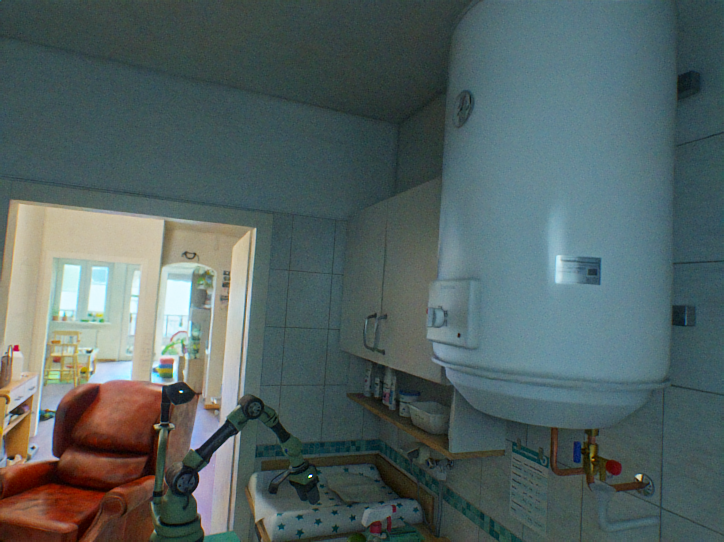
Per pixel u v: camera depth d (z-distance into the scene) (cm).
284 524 157.8
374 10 145.7
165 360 934.8
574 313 77.6
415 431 157.6
